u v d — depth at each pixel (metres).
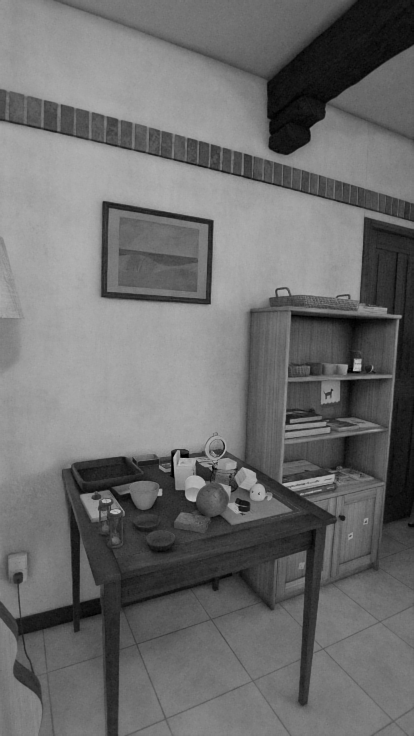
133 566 0.949
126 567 0.943
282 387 1.717
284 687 1.388
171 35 1.610
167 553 1.012
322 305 1.787
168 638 1.608
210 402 1.909
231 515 1.229
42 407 1.557
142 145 1.622
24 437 1.536
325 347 2.183
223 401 1.942
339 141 2.134
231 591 1.927
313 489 1.871
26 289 1.491
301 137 1.822
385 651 1.561
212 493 1.164
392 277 2.470
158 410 1.788
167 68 1.658
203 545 1.056
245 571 2.007
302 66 1.665
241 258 1.915
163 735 1.198
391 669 1.471
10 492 1.529
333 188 2.120
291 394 2.102
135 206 1.632
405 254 2.503
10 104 1.386
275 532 1.139
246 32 1.580
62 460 1.611
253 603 1.843
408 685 1.398
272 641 1.609
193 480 1.349
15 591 1.569
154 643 1.578
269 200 1.959
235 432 1.992
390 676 1.439
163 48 1.642
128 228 1.637
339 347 2.233
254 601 1.858
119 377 1.691
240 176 1.871
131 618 1.715
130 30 1.571
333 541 1.946
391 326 2.038
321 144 2.079
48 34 1.435
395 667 1.481
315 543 1.245
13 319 1.480
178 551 1.023
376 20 1.307
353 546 2.026
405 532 2.561
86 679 1.391
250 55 1.719
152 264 1.700
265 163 1.905
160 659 1.498
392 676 1.439
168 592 1.885
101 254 1.607
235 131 1.836
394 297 2.500
